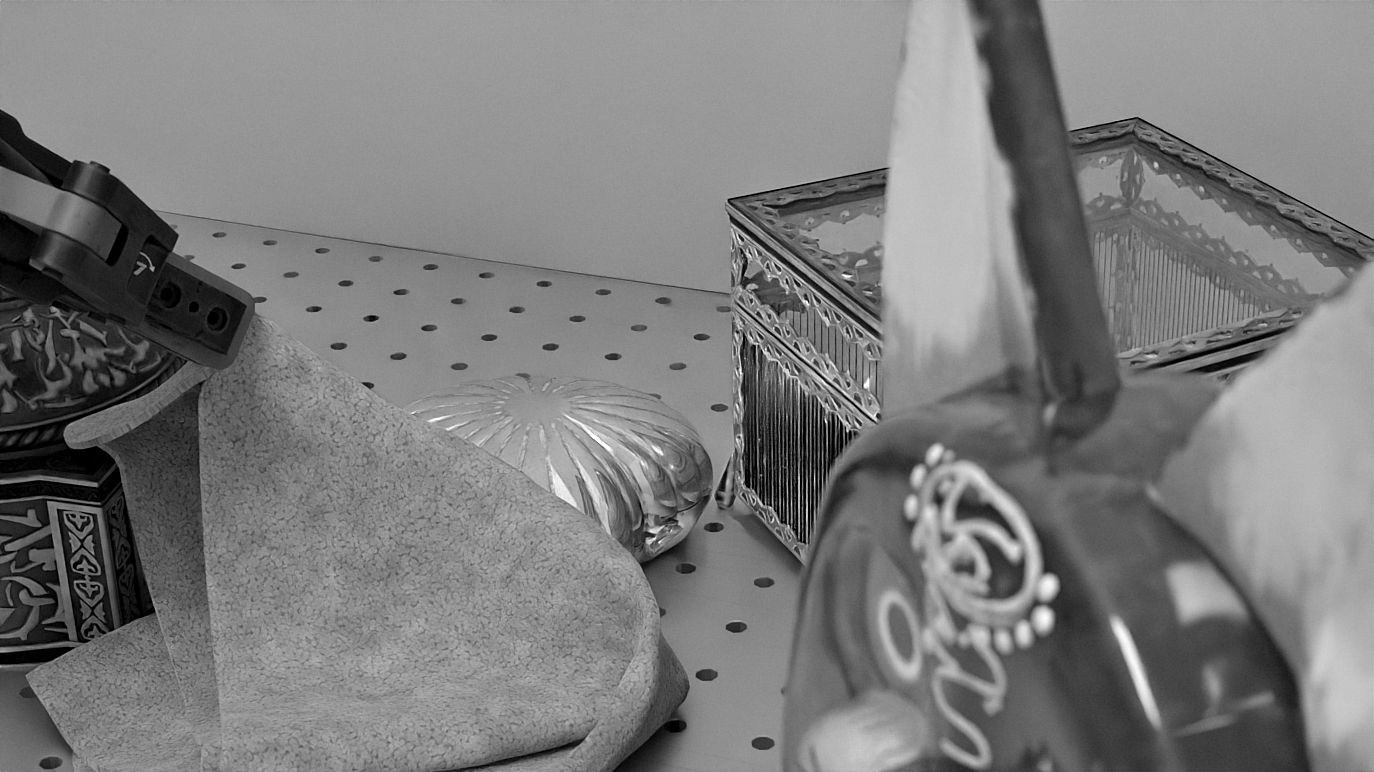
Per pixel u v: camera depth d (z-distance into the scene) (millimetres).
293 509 555
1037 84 193
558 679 545
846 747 191
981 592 171
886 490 192
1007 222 191
